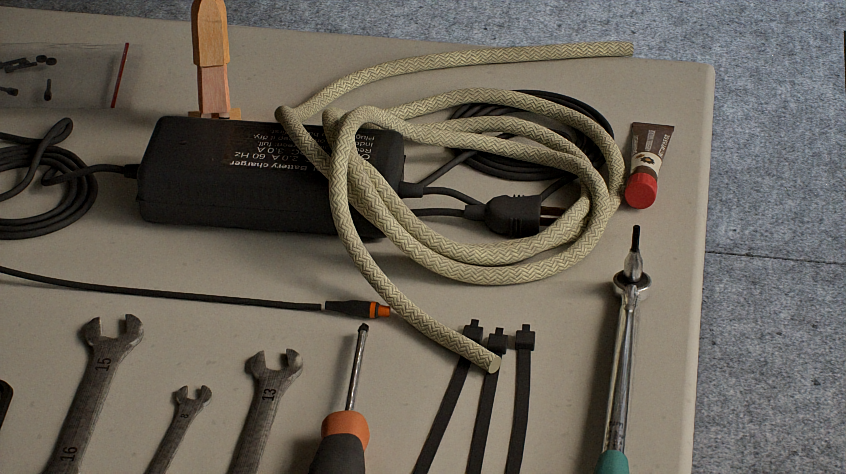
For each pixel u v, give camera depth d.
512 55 1.564
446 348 1.292
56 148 1.453
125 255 1.368
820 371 2.416
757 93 2.910
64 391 1.255
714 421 2.342
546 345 1.295
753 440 2.317
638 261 1.319
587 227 1.372
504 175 1.441
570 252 1.354
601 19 3.075
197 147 1.389
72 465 1.195
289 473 1.198
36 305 1.324
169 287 1.340
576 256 1.355
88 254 1.369
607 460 1.177
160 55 1.575
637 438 1.225
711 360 2.430
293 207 1.369
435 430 1.227
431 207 1.416
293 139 1.376
